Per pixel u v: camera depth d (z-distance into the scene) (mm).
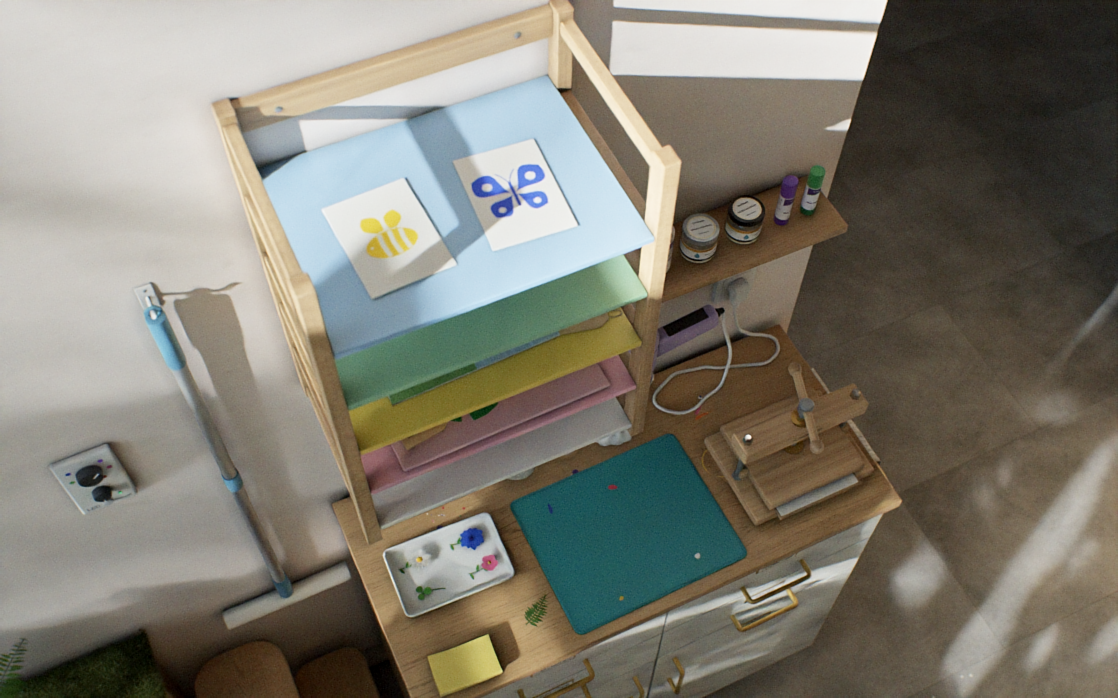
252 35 1298
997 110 3924
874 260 3572
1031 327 3449
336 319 1330
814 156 1989
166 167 1390
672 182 1331
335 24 1336
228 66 1316
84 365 1594
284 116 1386
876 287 3517
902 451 3218
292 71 1361
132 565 2045
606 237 1401
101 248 1444
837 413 2099
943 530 3092
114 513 1898
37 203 1347
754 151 1899
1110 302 3504
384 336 1319
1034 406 3303
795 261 2245
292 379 1828
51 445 1695
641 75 1635
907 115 3903
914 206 3691
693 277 1897
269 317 1687
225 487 1983
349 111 1448
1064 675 2888
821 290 3507
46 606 2026
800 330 3428
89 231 1414
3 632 2030
